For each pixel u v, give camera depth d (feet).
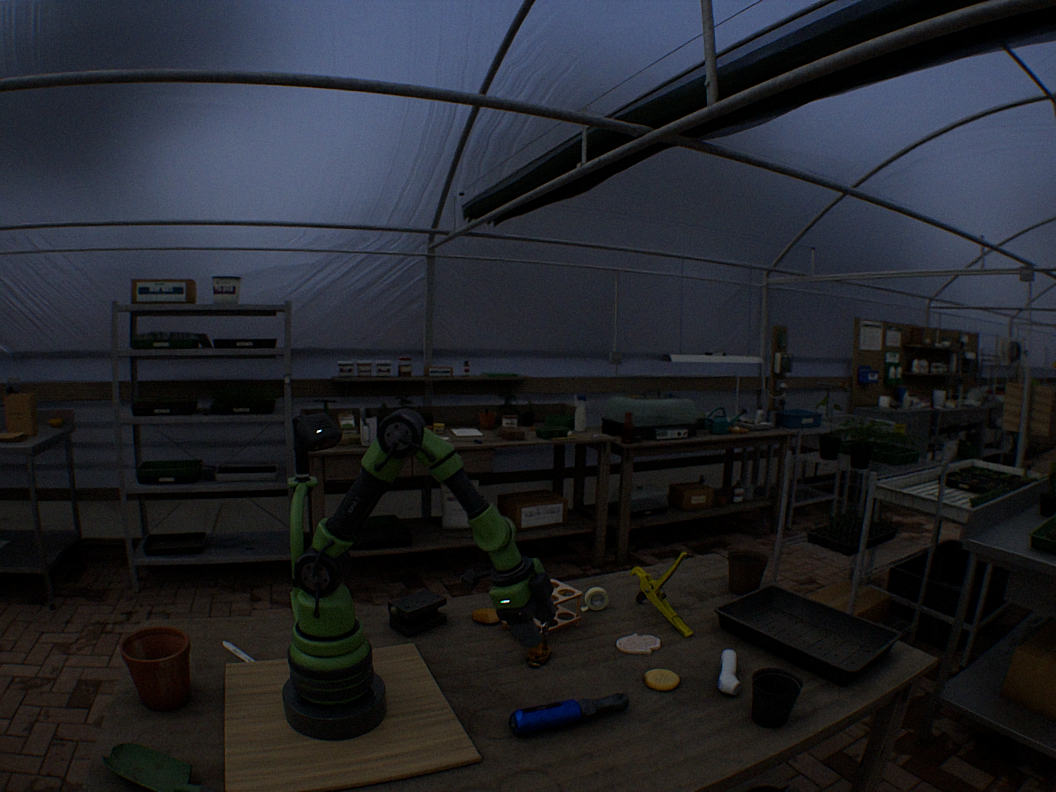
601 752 2.716
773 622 4.085
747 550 4.863
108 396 9.979
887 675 3.161
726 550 12.668
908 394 18.404
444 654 3.720
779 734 2.739
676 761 2.606
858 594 7.693
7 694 5.345
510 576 2.758
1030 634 6.010
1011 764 4.413
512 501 11.719
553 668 3.578
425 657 3.667
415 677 3.355
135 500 10.343
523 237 11.552
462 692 3.276
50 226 8.191
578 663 3.640
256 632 3.784
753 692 2.901
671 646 3.834
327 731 2.655
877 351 17.963
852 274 13.057
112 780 2.050
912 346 18.199
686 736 2.813
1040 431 8.796
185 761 2.337
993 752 4.747
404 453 2.696
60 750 4.720
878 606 7.364
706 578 5.020
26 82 3.060
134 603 8.707
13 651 6.356
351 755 2.564
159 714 2.669
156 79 3.490
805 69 3.177
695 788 2.385
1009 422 9.490
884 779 4.898
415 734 2.788
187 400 10.060
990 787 4.184
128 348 9.599
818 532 7.607
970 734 5.232
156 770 2.167
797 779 5.200
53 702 5.538
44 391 9.437
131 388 9.960
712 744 2.722
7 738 4.547
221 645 3.539
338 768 2.452
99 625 7.734
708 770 2.511
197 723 2.666
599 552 11.697
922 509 7.686
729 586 4.734
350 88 4.054
